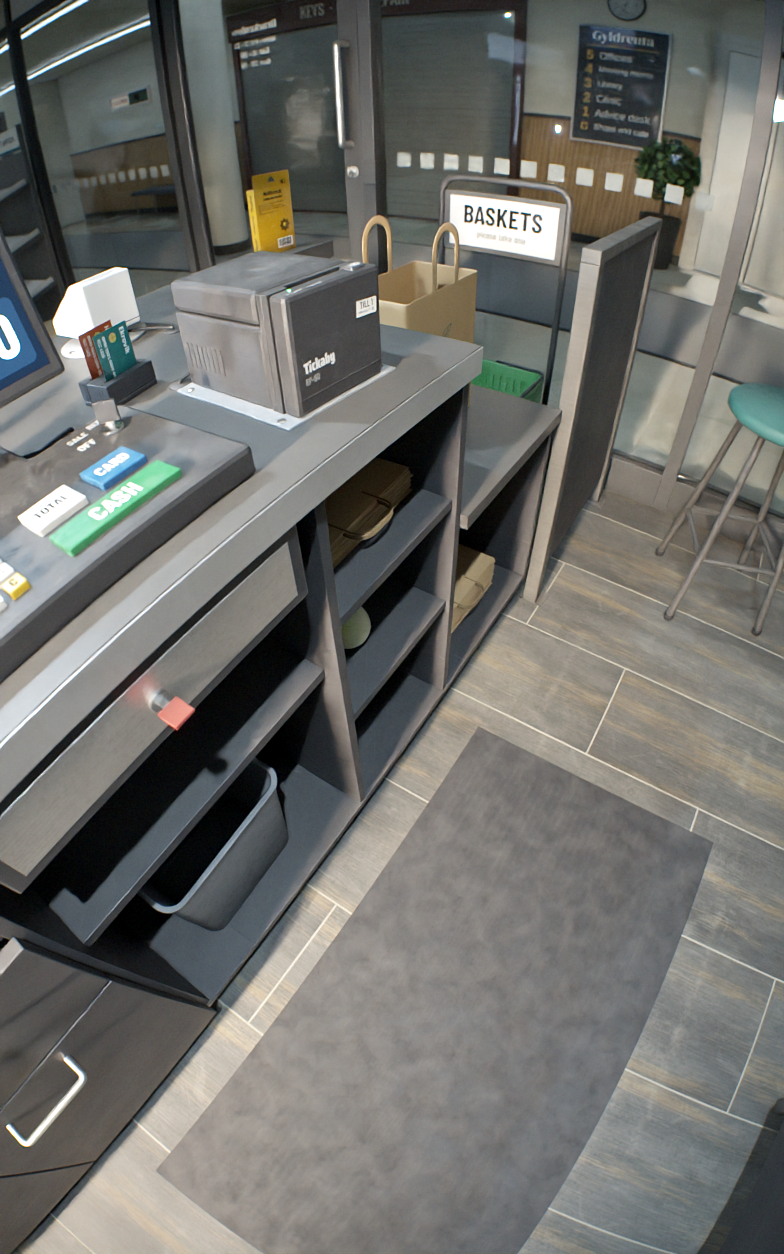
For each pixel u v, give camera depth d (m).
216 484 0.490
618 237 1.025
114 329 0.608
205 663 0.521
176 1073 0.885
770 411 1.181
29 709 0.360
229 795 1.155
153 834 0.659
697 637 1.562
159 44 1.562
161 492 0.462
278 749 1.219
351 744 0.963
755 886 1.086
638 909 1.079
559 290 1.482
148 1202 0.707
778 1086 0.797
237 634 0.546
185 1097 0.856
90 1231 0.644
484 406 1.211
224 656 0.542
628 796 1.256
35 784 0.388
